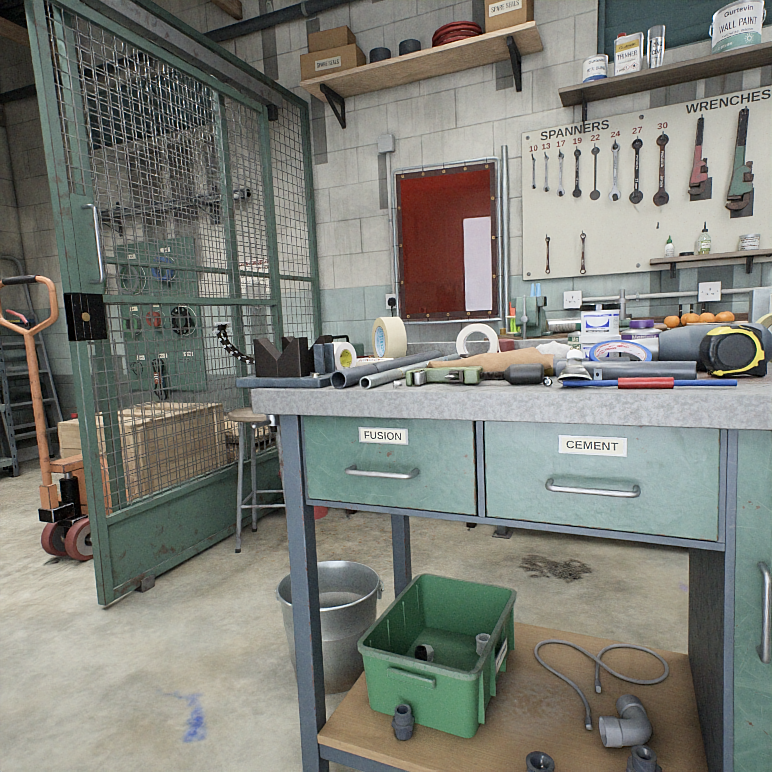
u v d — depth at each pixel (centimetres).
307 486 104.9
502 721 111.6
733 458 76.2
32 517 310.6
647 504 80.9
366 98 319.6
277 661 166.7
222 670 163.9
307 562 106.4
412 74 297.6
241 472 245.5
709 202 258.2
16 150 438.8
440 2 296.6
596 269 280.6
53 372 456.4
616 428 81.2
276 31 336.8
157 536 225.1
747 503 76.4
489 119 294.0
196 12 357.4
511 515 89.2
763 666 78.3
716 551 86.0
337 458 101.0
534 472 86.9
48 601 212.3
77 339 190.4
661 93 262.1
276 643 176.0
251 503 280.0
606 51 275.4
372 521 277.7
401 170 302.0
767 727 79.2
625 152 269.1
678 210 263.4
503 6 262.3
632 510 81.8
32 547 266.9
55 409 450.6
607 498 83.0
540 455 86.1
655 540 81.5
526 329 231.0
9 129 438.7
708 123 254.7
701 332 94.8
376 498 98.8
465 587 140.1
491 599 137.4
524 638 139.2
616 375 87.8
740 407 70.8
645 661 128.6
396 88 311.8
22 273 446.1
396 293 311.1
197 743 136.3
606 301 282.5
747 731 80.3
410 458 95.1
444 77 300.6
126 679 162.4
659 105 263.0
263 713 145.2
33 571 239.8
